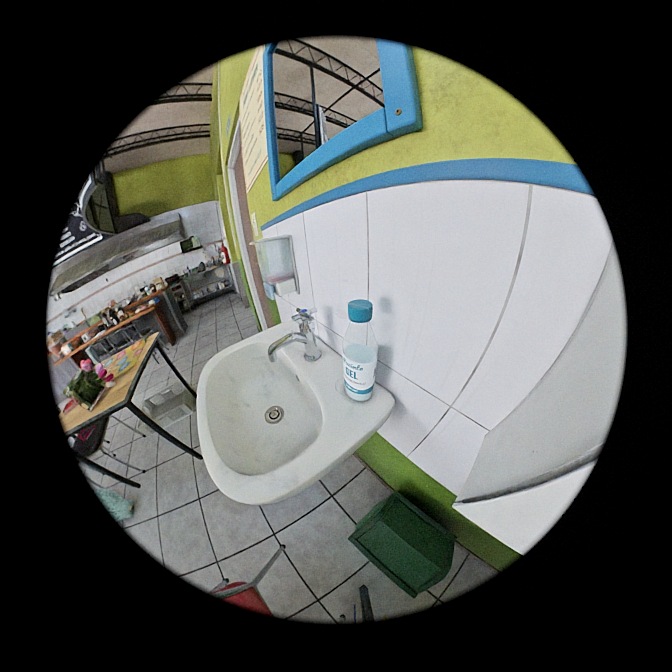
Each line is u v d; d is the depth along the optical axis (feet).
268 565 0.753
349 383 0.963
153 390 3.983
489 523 0.202
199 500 1.668
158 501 1.295
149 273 8.534
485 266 0.393
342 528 1.608
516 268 0.310
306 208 0.990
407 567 0.573
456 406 0.666
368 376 0.877
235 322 8.333
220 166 4.684
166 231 7.184
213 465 0.619
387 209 0.587
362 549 0.841
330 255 1.030
